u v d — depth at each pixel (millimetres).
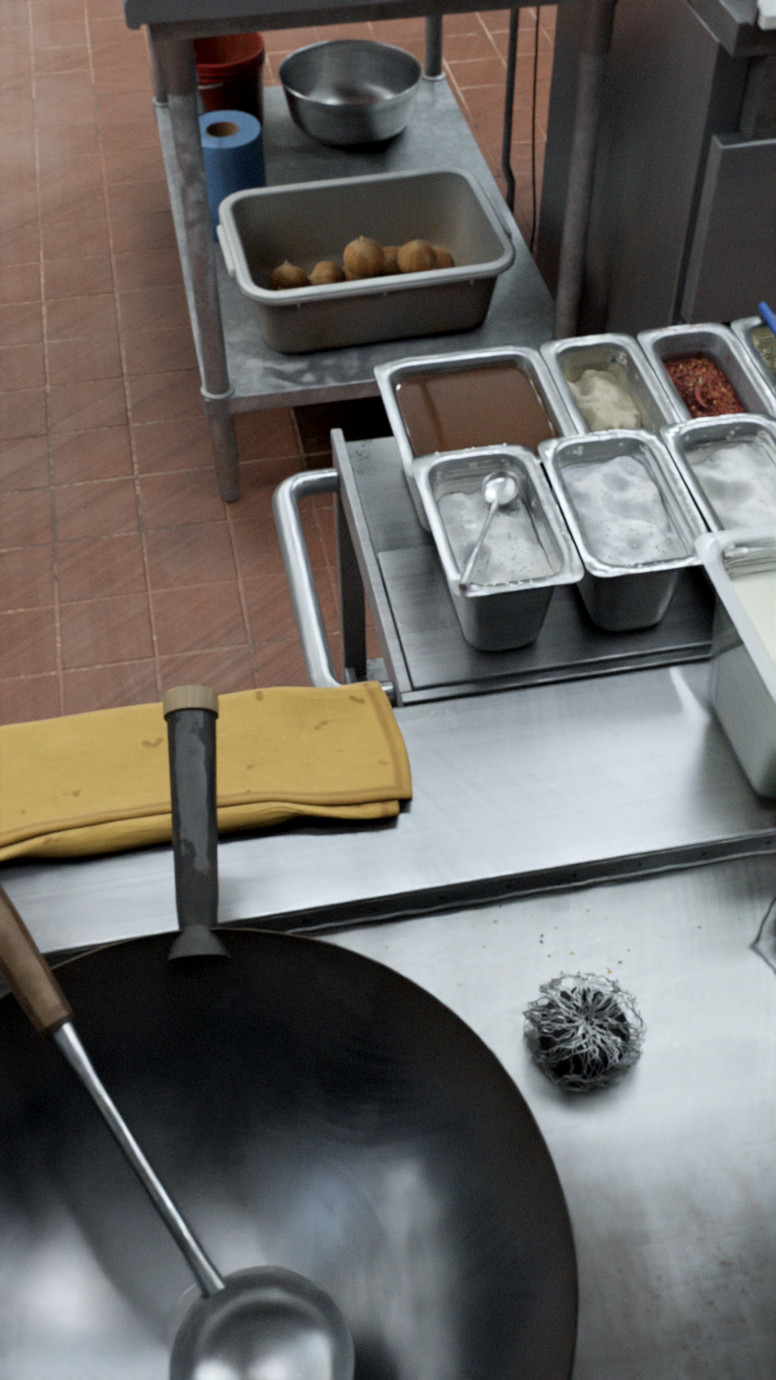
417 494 1251
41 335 2848
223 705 1074
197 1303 749
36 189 3248
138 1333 783
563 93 2418
